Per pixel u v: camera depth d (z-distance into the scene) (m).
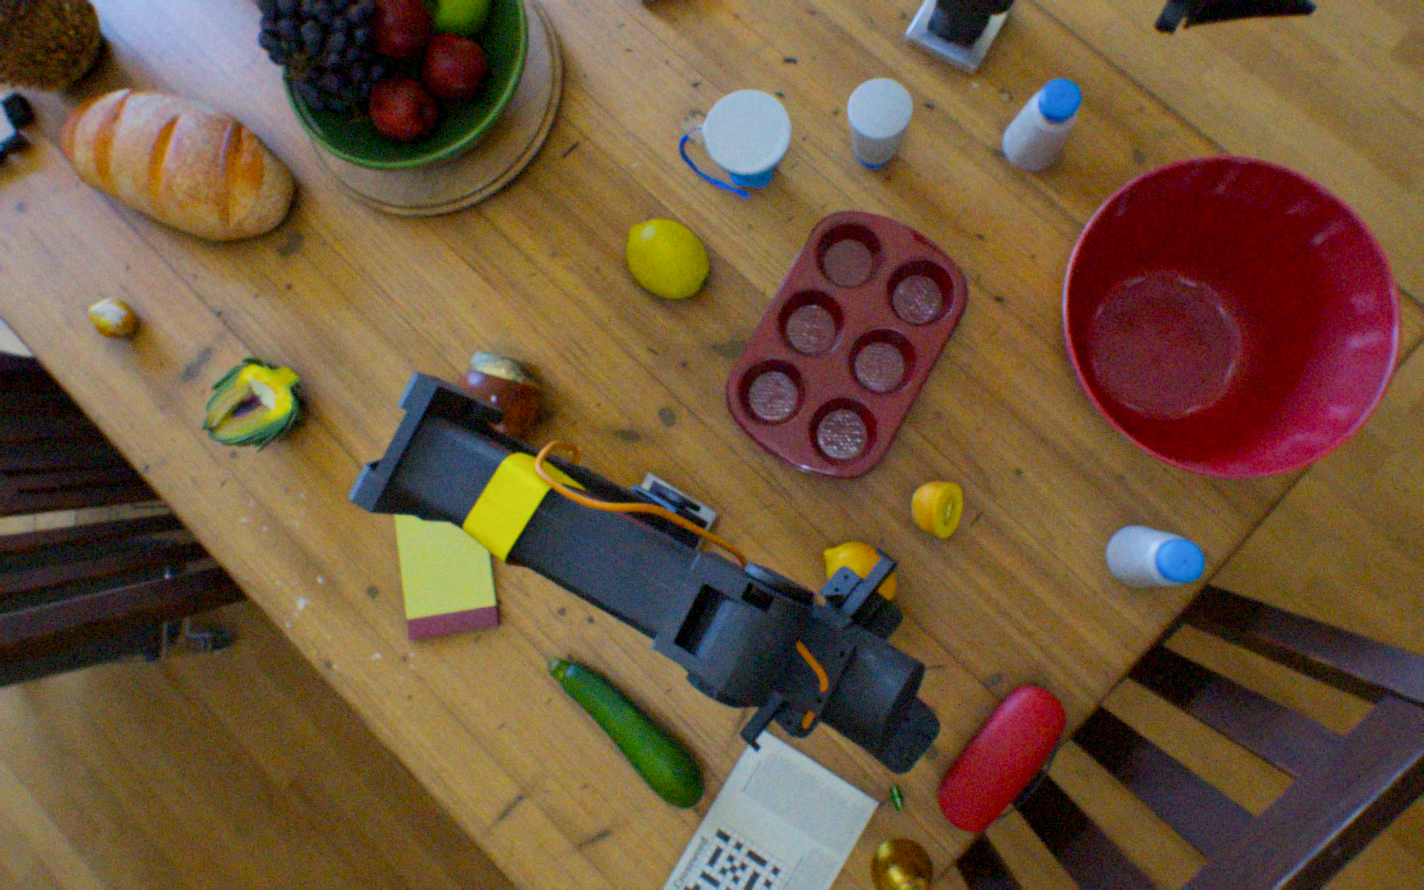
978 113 0.950
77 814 1.753
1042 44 0.951
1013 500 0.900
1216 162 0.773
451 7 0.878
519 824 0.914
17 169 1.067
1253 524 0.873
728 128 0.881
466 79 0.885
